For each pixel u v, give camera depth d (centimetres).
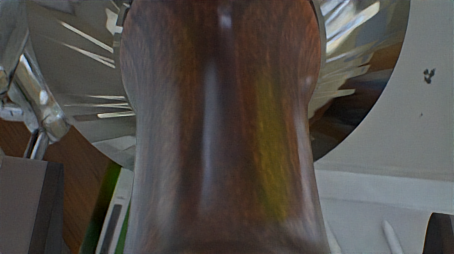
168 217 15.4
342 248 85.1
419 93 77.1
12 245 13.4
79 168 89.1
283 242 14.9
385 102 77.8
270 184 15.8
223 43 17.3
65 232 96.8
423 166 75.0
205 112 16.5
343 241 84.4
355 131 77.9
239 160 15.9
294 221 15.5
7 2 66.6
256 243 14.6
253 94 16.8
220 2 17.7
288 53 17.9
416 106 76.8
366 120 77.9
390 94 77.9
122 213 80.3
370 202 78.7
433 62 77.6
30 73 69.5
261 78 17.1
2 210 13.9
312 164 17.1
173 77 17.2
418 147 75.6
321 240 15.8
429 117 76.2
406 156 75.7
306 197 16.2
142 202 16.2
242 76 17.0
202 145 16.1
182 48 17.5
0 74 66.2
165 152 16.4
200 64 17.1
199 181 15.7
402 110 77.1
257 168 15.9
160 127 16.8
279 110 16.9
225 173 15.7
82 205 92.8
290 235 15.2
